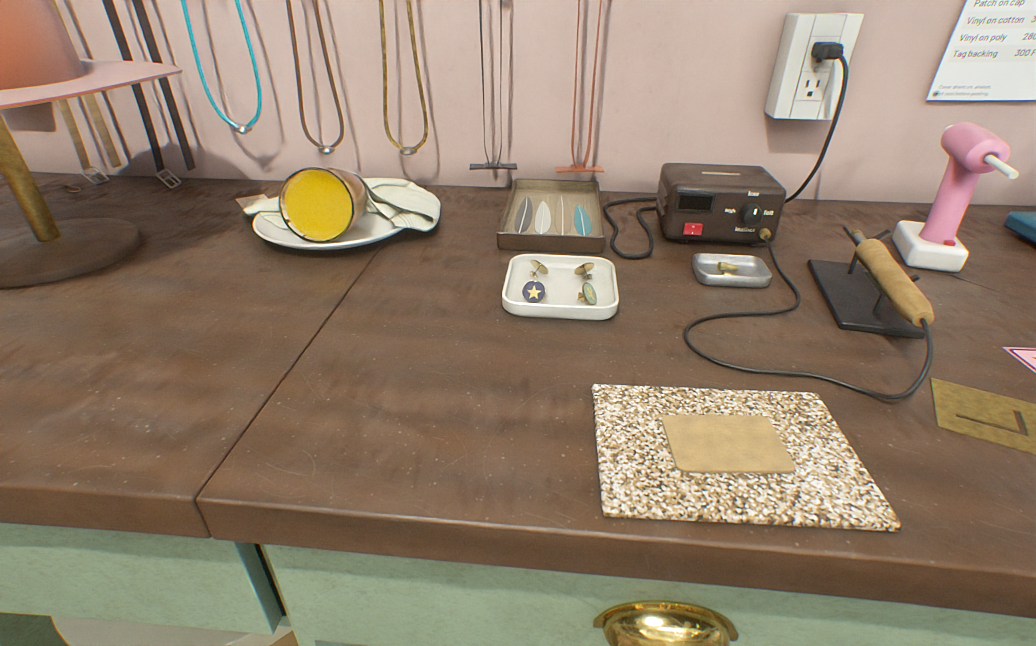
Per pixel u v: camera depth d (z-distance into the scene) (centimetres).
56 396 40.8
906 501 32.8
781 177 79.3
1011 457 36.0
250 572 41.5
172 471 34.5
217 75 79.4
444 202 77.7
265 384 42.2
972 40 67.9
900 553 29.8
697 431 36.7
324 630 44.4
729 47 71.2
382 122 80.8
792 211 75.5
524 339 47.7
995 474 34.7
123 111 83.6
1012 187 77.1
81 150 82.3
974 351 46.4
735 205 61.7
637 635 37.3
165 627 71.0
